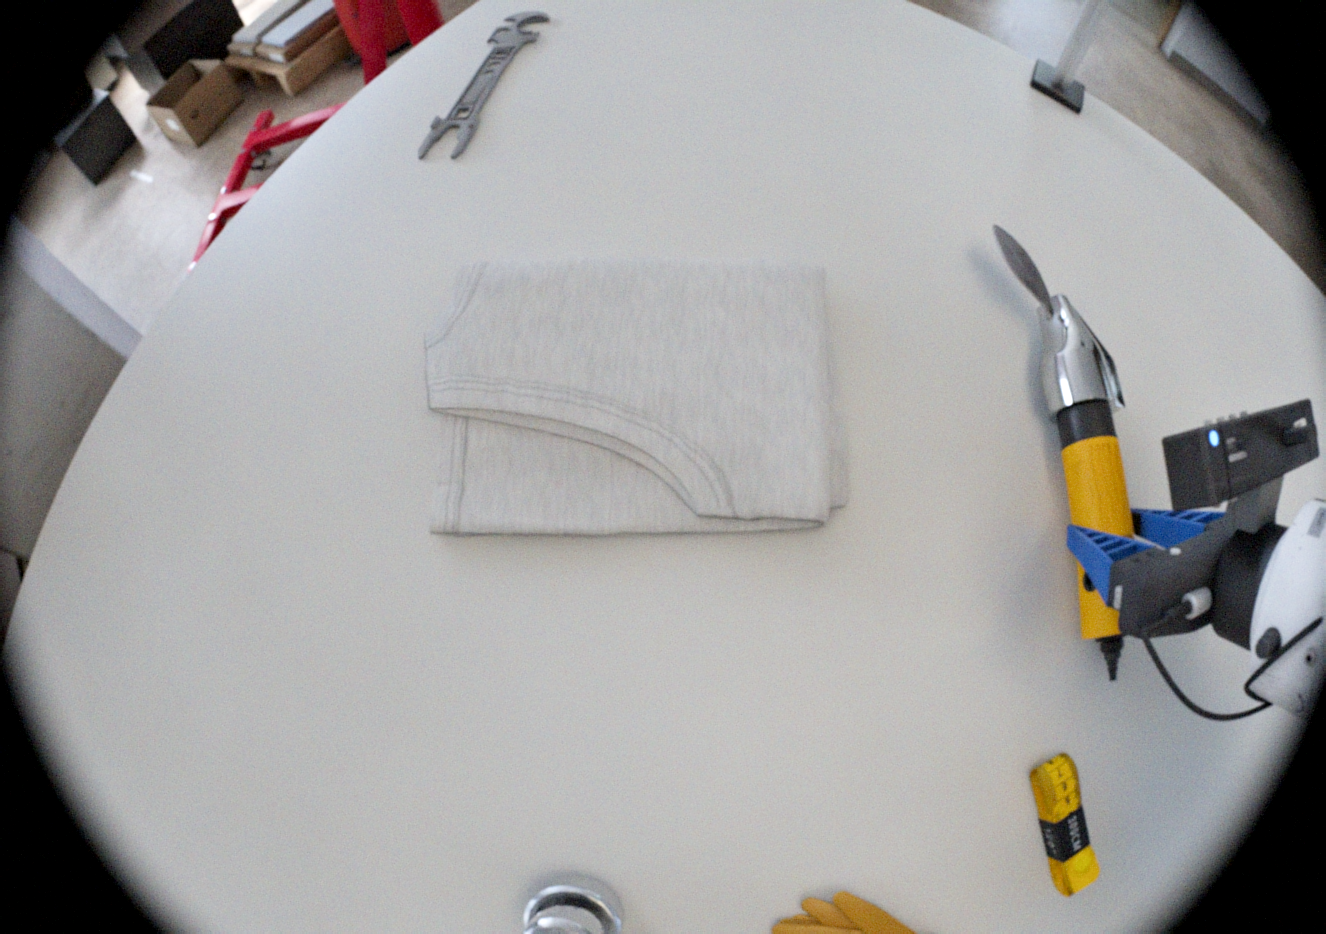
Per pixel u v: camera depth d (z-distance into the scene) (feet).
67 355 1.581
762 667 1.016
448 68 1.598
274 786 0.937
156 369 1.278
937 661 1.002
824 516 1.044
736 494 1.062
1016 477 1.109
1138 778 0.875
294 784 0.941
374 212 1.391
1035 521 1.078
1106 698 0.946
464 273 1.250
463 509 1.095
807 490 1.054
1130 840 0.826
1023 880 0.833
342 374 1.233
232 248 1.398
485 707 1.003
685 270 1.214
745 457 1.083
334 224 1.389
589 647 1.036
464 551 1.098
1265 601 0.473
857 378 1.188
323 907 0.848
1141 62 5.742
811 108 1.463
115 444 1.208
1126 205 1.366
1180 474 0.587
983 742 0.944
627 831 0.924
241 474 1.164
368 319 1.277
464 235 1.343
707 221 1.327
